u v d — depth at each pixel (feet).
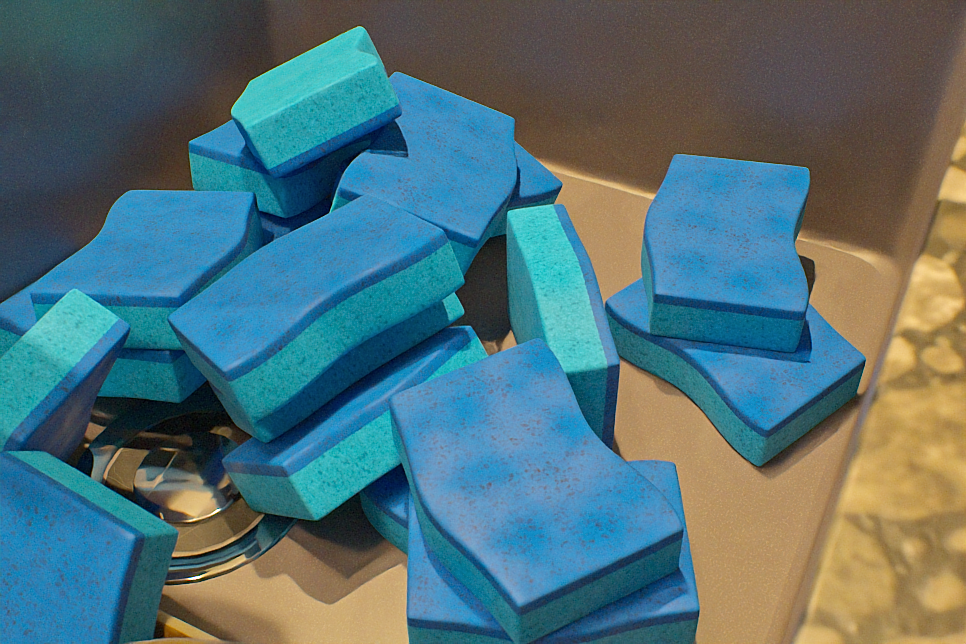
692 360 1.703
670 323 1.697
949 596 0.697
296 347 1.436
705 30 1.844
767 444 1.628
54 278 1.610
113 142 1.879
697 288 1.667
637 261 1.966
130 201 1.816
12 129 1.676
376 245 1.514
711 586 1.535
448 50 2.089
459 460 1.352
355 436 1.471
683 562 1.356
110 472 1.677
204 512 1.616
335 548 1.584
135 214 1.774
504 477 1.334
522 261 1.646
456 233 1.673
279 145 1.690
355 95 1.680
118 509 1.296
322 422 1.512
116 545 1.247
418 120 1.818
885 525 0.731
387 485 1.546
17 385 1.371
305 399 1.559
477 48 2.058
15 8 1.619
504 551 1.267
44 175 1.760
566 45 1.974
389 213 1.575
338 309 1.467
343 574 1.556
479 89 2.115
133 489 1.648
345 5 2.125
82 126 1.804
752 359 1.690
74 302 1.461
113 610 1.244
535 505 1.307
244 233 1.710
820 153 1.897
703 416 1.733
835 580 0.705
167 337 1.588
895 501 0.744
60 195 1.803
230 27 2.074
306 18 2.181
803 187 1.819
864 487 0.751
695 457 1.681
